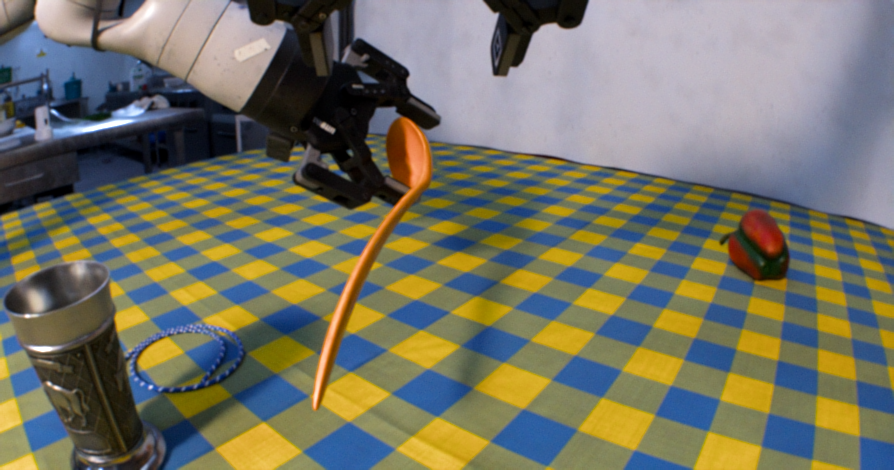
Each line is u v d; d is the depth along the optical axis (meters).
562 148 1.171
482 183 0.932
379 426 0.319
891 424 0.263
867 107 0.713
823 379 0.337
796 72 0.800
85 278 0.248
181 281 0.514
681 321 0.450
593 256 0.605
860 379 0.326
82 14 0.260
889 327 0.399
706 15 0.873
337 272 0.553
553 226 0.709
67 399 0.204
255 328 0.431
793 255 0.605
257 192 0.868
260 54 0.325
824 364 0.357
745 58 0.850
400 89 0.430
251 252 0.601
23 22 0.386
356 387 0.359
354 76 0.403
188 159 3.733
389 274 0.551
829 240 0.663
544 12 0.212
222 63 0.315
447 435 0.312
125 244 0.614
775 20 0.789
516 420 0.327
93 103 6.723
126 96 5.146
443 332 0.438
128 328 0.409
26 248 0.582
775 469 0.254
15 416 0.259
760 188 0.913
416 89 1.372
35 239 0.620
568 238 0.664
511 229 0.695
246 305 0.471
